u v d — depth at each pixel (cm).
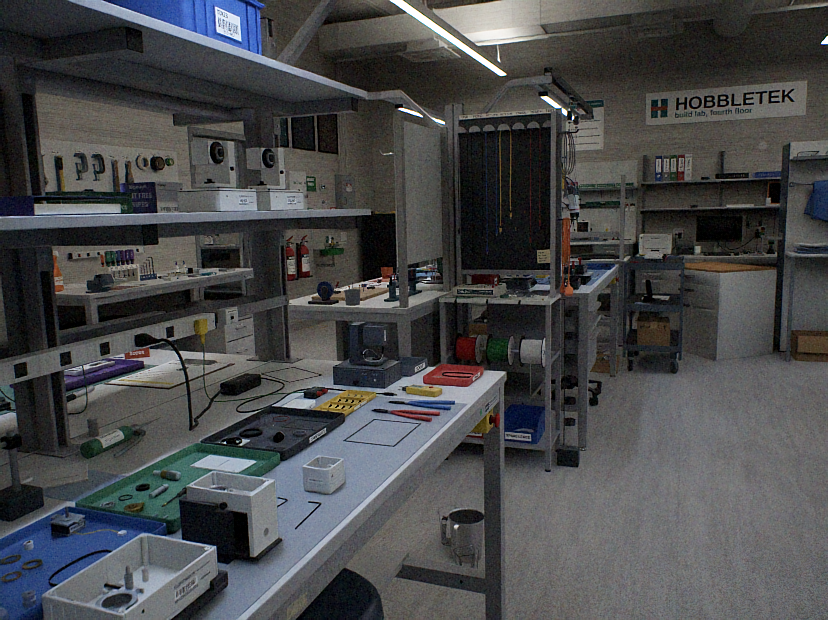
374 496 115.2
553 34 763.7
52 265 137.3
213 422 158.4
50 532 104.0
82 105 507.6
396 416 158.7
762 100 791.0
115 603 79.7
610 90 850.4
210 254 1074.9
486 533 203.3
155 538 88.7
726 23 727.5
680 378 540.0
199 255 634.1
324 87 182.3
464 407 165.1
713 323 597.6
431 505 321.1
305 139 803.7
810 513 302.9
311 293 829.4
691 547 275.8
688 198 835.8
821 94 770.1
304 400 169.6
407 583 254.8
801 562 262.3
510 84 373.3
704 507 311.5
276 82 173.5
